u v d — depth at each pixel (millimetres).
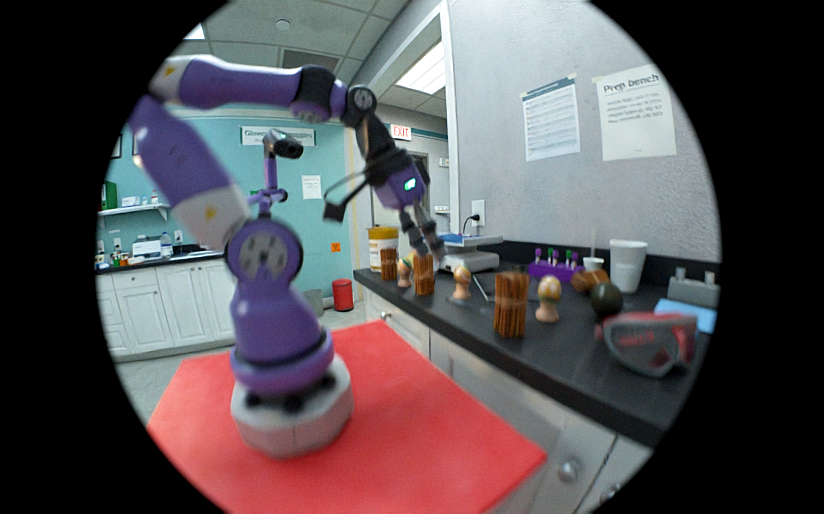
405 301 572
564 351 305
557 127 725
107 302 1281
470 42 963
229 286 1854
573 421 268
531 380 287
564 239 775
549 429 308
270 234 203
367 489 171
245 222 197
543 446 316
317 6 1250
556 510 276
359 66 2091
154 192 1813
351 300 2883
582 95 625
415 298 573
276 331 207
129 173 1634
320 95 217
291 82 203
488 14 835
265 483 165
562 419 284
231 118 2107
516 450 201
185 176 162
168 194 161
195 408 243
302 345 225
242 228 193
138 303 1440
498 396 400
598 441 234
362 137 265
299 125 2498
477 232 1138
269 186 541
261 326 201
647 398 185
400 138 3144
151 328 1510
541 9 637
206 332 1774
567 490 265
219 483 152
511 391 365
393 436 233
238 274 195
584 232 710
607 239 648
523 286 347
